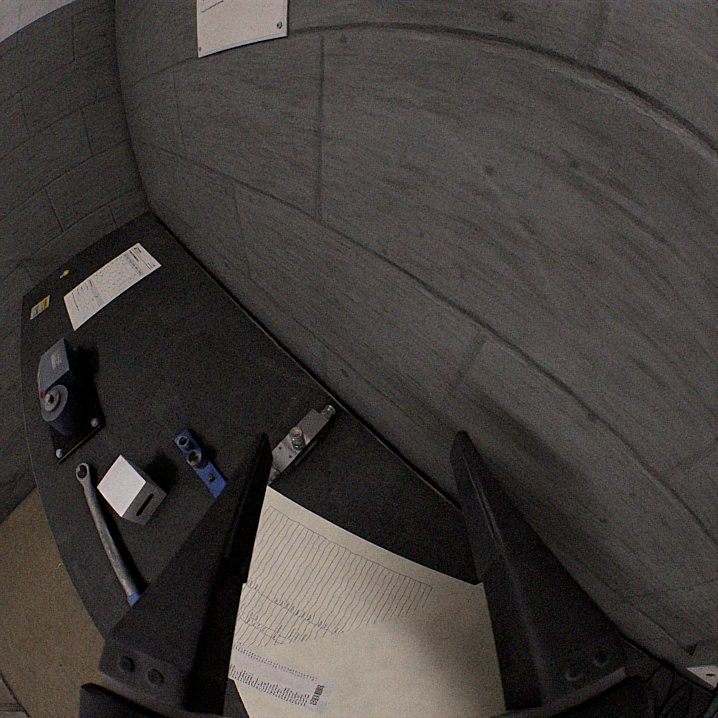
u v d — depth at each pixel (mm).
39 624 591
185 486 428
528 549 72
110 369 537
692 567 147
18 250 591
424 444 430
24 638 464
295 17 151
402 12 112
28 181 488
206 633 52
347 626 333
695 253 91
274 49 190
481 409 301
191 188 527
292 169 291
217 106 303
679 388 132
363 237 283
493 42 99
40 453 406
